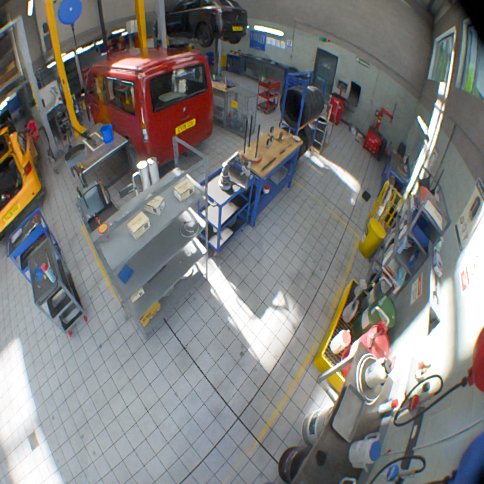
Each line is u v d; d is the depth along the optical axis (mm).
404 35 2297
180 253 2619
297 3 4853
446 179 1203
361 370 1376
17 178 3598
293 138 3323
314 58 5830
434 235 1379
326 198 3901
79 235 3575
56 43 3399
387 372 1087
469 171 606
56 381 2260
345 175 4390
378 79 4166
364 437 1079
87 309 2826
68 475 1642
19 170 3226
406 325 1482
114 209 2642
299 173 4313
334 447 1109
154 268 2056
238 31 5098
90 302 2885
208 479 1768
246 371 2377
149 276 2012
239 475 1772
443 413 416
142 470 1808
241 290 2930
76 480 1630
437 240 1236
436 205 1140
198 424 2093
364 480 828
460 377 374
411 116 3661
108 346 2559
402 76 3252
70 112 4916
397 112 4121
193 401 2228
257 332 2616
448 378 505
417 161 2667
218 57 7651
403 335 1463
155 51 3567
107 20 6038
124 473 1771
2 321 2642
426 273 1380
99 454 1854
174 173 2183
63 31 4982
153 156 3670
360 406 1221
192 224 2327
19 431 1778
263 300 2838
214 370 2405
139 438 1999
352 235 3385
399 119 4172
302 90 3238
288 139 3339
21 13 3369
